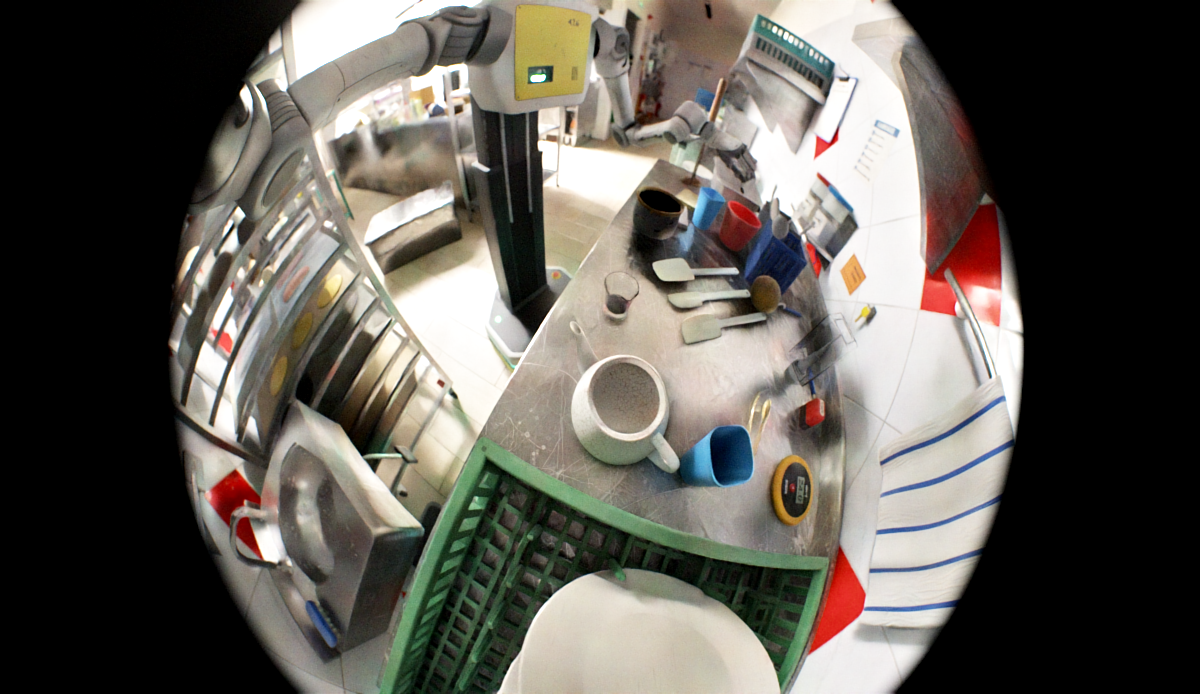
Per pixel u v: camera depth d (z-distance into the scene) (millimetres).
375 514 254
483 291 1518
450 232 1643
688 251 547
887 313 246
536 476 206
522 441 313
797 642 111
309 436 235
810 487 292
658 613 181
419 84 2777
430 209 1392
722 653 123
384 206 1996
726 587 222
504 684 81
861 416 273
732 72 3029
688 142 543
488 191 658
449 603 182
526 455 305
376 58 84
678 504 294
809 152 612
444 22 130
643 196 523
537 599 206
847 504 229
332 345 468
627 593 197
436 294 1468
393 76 137
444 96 1380
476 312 1437
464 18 148
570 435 325
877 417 231
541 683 78
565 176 2385
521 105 384
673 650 133
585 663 110
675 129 515
